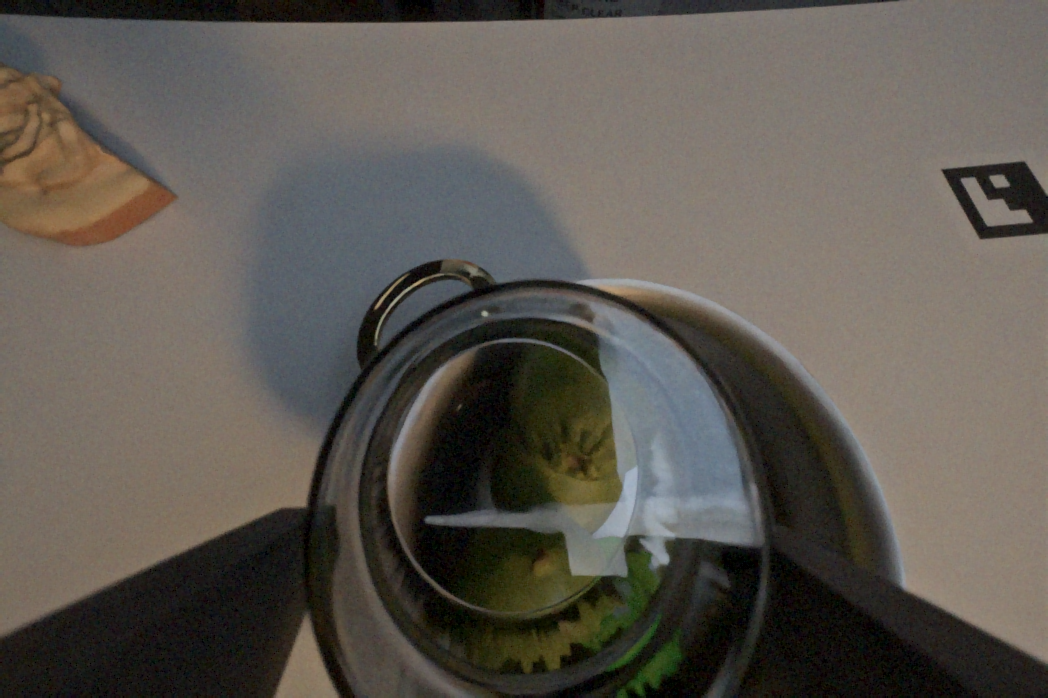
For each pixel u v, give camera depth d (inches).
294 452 11.22
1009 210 14.33
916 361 12.52
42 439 11.25
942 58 16.58
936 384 12.31
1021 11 17.43
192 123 14.70
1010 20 17.27
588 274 13.17
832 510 8.27
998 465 11.64
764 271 13.37
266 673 2.83
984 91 16.05
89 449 11.18
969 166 14.90
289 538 2.95
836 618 2.44
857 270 13.47
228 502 10.81
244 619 2.55
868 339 12.70
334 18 47.63
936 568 10.79
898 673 2.08
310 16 47.27
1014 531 11.14
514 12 30.14
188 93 15.12
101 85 15.10
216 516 10.70
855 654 2.32
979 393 12.27
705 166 14.69
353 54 16.00
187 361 11.96
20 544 10.50
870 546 7.64
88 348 12.03
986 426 11.97
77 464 11.06
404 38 16.35
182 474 11.01
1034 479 11.57
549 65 16.10
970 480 11.49
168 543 10.51
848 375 12.32
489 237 13.53
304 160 14.33
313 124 14.85
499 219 13.76
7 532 10.58
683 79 16.02
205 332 12.25
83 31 15.87
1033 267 13.66
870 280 13.36
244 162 14.23
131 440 11.26
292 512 3.29
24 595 10.19
